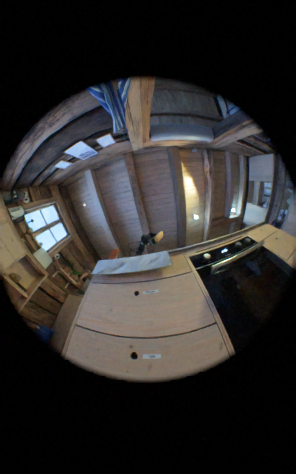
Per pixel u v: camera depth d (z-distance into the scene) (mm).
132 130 508
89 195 1488
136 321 218
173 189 1508
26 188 519
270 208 839
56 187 1077
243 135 347
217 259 376
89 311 251
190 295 269
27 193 547
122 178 1392
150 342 146
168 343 135
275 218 775
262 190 948
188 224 1855
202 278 317
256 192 1149
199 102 564
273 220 800
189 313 208
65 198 1326
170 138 740
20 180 340
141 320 220
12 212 313
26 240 536
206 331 133
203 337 120
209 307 200
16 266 335
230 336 85
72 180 1230
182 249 521
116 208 1648
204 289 269
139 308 266
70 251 1328
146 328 191
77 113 184
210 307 198
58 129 220
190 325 169
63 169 758
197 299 244
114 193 1511
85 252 1738
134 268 447
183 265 418
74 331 155
